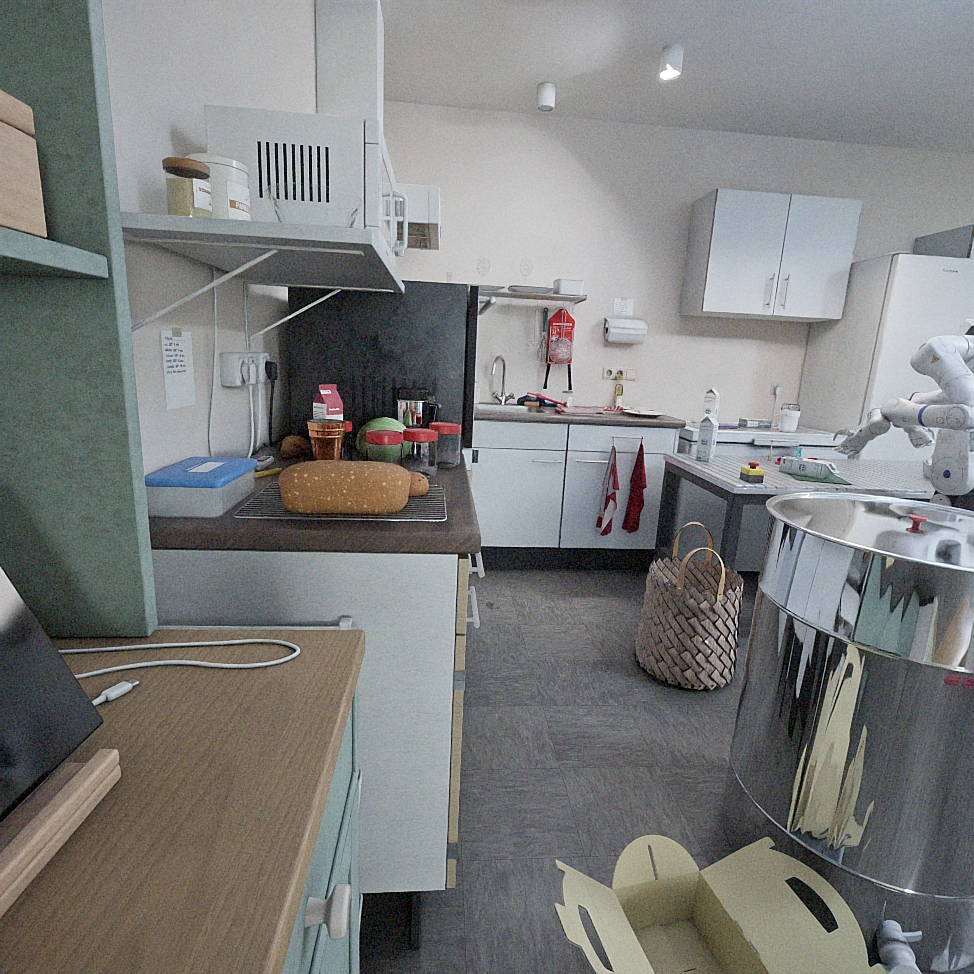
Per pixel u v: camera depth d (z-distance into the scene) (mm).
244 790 388
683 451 3167
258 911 306
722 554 2371
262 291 1638
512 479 3073
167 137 1059
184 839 348
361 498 979
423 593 979
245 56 1449
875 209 3488
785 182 3406
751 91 2816
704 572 2358
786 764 1250
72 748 392
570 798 1573
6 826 337
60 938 287
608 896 1127
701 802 1583
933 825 1091
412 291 1639
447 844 1102
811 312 3266
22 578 553
